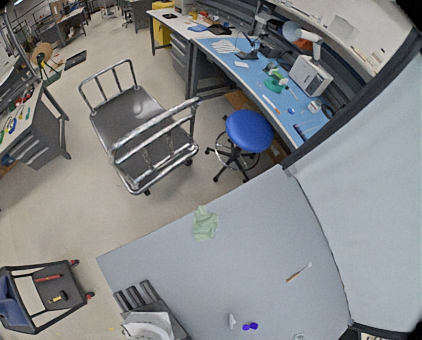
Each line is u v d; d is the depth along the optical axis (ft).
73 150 4.766
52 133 3.766
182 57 4.298
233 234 1.785
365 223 1.162
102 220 4.163
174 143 4.191
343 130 1.161
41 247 3.389
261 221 1.870
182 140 4.246
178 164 4.047
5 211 3.317
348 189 1.337
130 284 1.446
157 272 1.544
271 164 5.428
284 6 1.758
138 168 3.853
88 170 4.607
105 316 3.072
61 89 5.807
